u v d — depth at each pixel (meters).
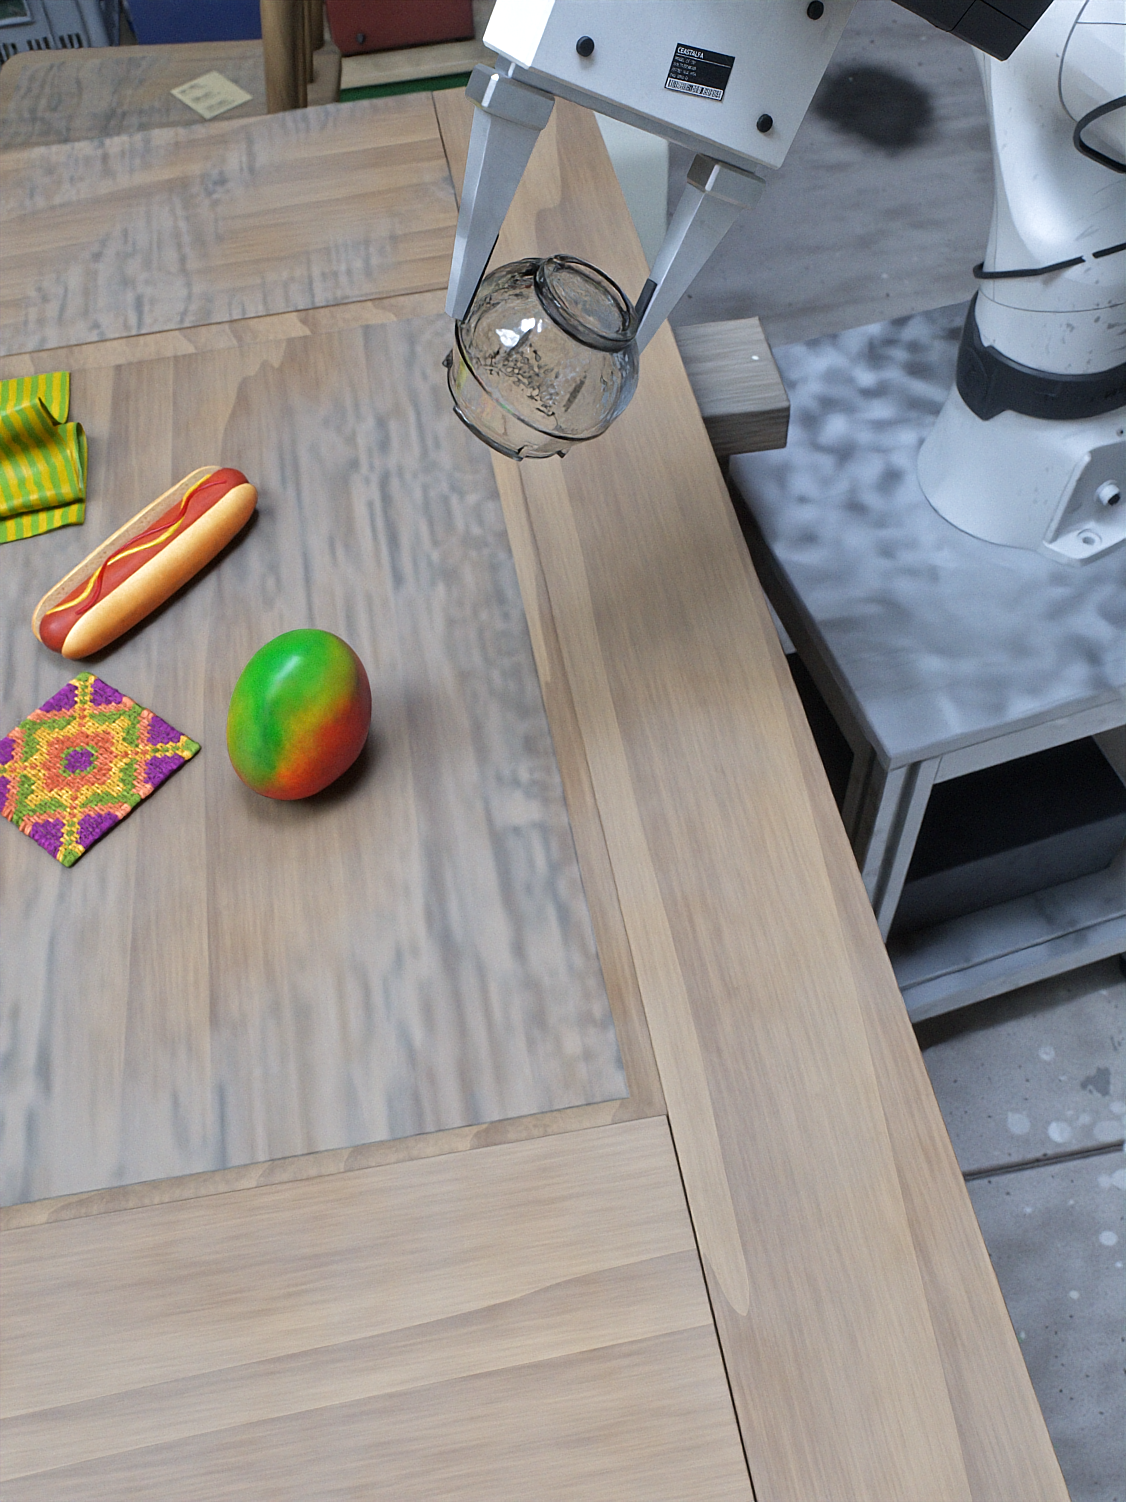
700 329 0.956
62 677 0.778
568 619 0.771
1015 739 0.960
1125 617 0.979
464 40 2.051
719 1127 0.606
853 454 1.081
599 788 0.708
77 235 0.994
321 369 0.913
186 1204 0.598
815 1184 0.590
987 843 1.241
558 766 0.729
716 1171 0.596
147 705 0.764
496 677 0.764
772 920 0.662
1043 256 0.862
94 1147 0.625
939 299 2.050
